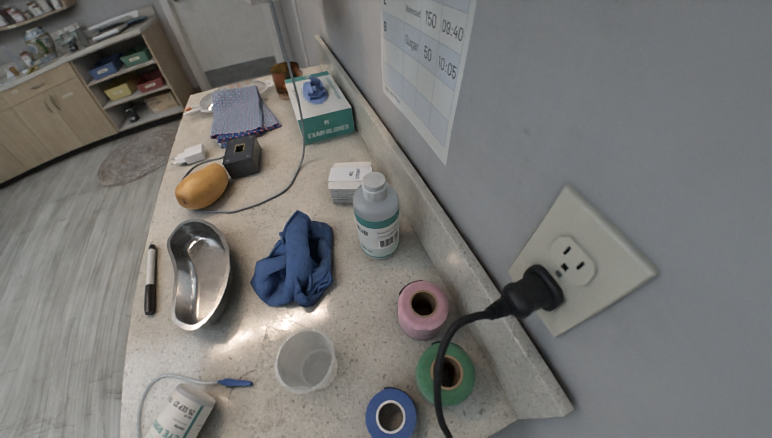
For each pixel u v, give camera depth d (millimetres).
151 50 1989
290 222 390
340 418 275
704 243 95
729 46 66
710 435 97
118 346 1139
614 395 162
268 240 431
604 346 163
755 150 68
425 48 265
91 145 2312
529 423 291
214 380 298
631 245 128
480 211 269
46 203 1836
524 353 225
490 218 256
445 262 344
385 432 248
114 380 1036
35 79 1628
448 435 204
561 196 161
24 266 1423
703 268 97
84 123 2091
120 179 1963
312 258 401
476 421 270
